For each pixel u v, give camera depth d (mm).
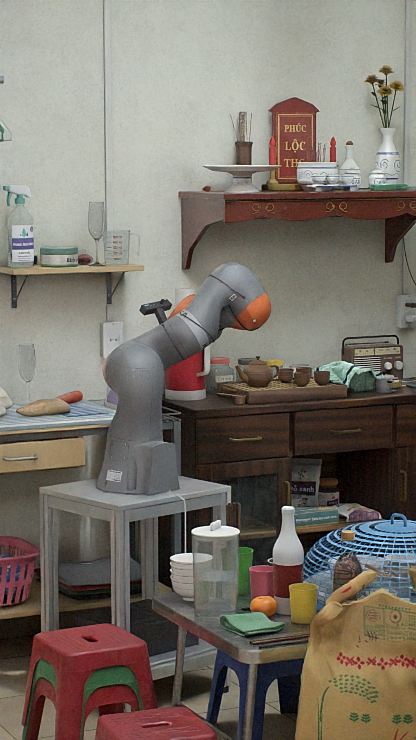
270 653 4286
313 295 6441
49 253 5845
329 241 6445
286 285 6388
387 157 6314
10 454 5520
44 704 5331
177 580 4721
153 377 5227
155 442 5265
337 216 6428
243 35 6205
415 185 6577
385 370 6479
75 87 5957
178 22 6093
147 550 5637
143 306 5835
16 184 5904
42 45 5890
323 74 6359
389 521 4946
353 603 4114
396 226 6464
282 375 6166
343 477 6492
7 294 5933
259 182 6295
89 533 6159
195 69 6140
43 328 6002
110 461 5291
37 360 6005
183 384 6036
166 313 6194
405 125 6515
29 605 5700
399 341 6621
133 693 4699
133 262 6118
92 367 6095
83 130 5986
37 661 4764
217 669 5060
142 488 5240
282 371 6162
